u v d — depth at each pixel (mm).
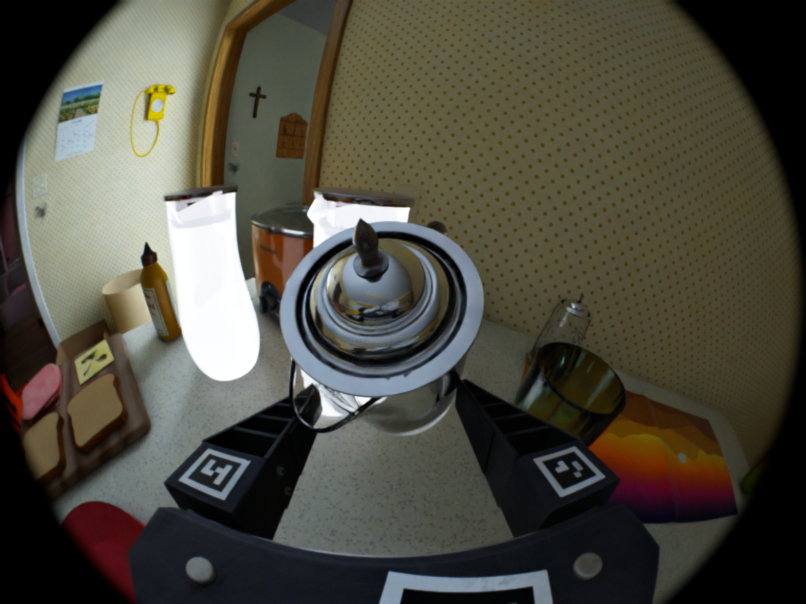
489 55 340
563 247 439
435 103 448
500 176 453
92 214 552
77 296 555
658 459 187
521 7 234
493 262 528
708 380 270
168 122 768
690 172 209
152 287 257
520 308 532
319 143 610
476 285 83
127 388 181
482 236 520
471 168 475
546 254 463
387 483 208
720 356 240
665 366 360
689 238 261
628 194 323
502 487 59
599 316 438
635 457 208
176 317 314
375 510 179
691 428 217
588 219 391
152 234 991
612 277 398
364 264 71
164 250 1106
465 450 254
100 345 204
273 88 1274
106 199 612
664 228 296
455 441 265
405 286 71
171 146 872
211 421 218
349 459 227
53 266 355
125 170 660
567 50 251
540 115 357
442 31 350
